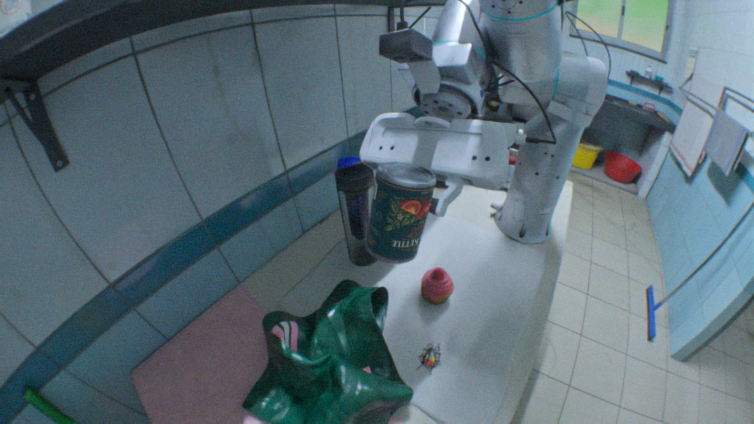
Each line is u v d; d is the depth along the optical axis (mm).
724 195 765
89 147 236
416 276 537
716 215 821
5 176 131
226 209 465
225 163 432
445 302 483
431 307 477
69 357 238
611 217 1805
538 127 467
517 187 558
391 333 440
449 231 639
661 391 739
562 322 1183
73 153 218
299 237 659
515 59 293
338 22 504
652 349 928
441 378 370
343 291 465
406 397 309
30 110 142
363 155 367
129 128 278
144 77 269
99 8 97
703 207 973
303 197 624
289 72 467
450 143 299
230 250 500
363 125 707
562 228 622
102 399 292
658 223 1581
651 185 1863
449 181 295
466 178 306
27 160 159
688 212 1149
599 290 1296
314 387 334
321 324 404
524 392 942
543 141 256
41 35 67
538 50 265
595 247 1570
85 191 246
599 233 1674
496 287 500
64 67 167
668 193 1512
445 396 347
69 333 241
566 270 1449
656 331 999
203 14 273
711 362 705
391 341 428
